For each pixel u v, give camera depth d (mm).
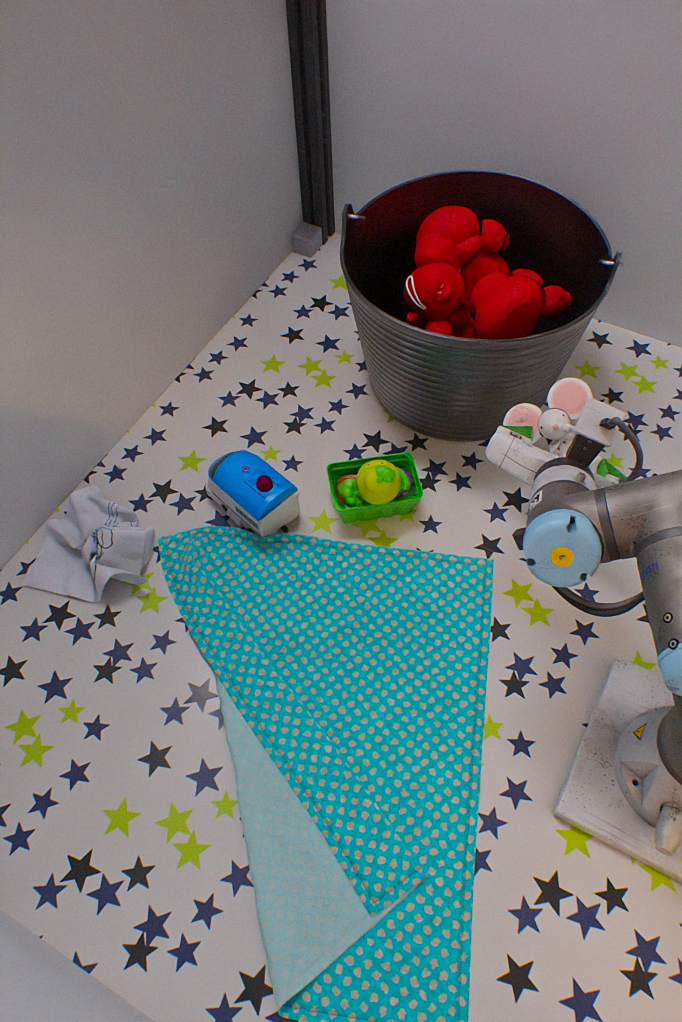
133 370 1063
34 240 821
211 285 1148
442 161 1141
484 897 762
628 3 875
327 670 895
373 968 728
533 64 975
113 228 919
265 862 774
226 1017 712
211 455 1079
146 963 737
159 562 984
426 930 745
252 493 946
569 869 774
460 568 966
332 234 1340
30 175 784
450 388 960
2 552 974
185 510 1028
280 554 984
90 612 947
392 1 1004
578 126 1004
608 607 646
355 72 1105
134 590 963
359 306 945
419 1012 708
